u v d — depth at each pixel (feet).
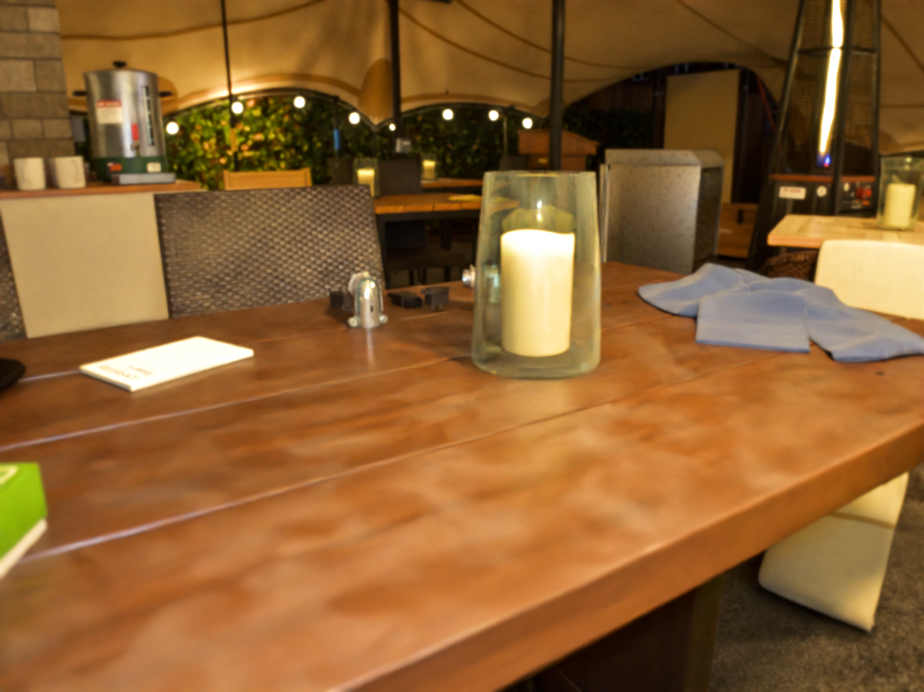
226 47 16.033
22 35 7.708
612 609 1.288
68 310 6.755
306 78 19.437
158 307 7.235
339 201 4.123
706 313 3.026
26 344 2.758
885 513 4.490
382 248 10.071
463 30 20.108
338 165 16.174
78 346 2.723
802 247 6.537
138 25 15.733
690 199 13.590
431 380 2.298
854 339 2.665
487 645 1.123
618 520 1.423
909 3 14.798
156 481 1.606
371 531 1.391
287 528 1.402
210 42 17.140
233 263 3.820
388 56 20.205
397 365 2.456
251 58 18.116
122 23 15.473
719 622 4.836
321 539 1.362
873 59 10.478
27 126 7.969
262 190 3.891
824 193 10.520
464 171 25.302
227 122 20.253
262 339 2.800
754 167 35.833
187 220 3.691
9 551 1.248
